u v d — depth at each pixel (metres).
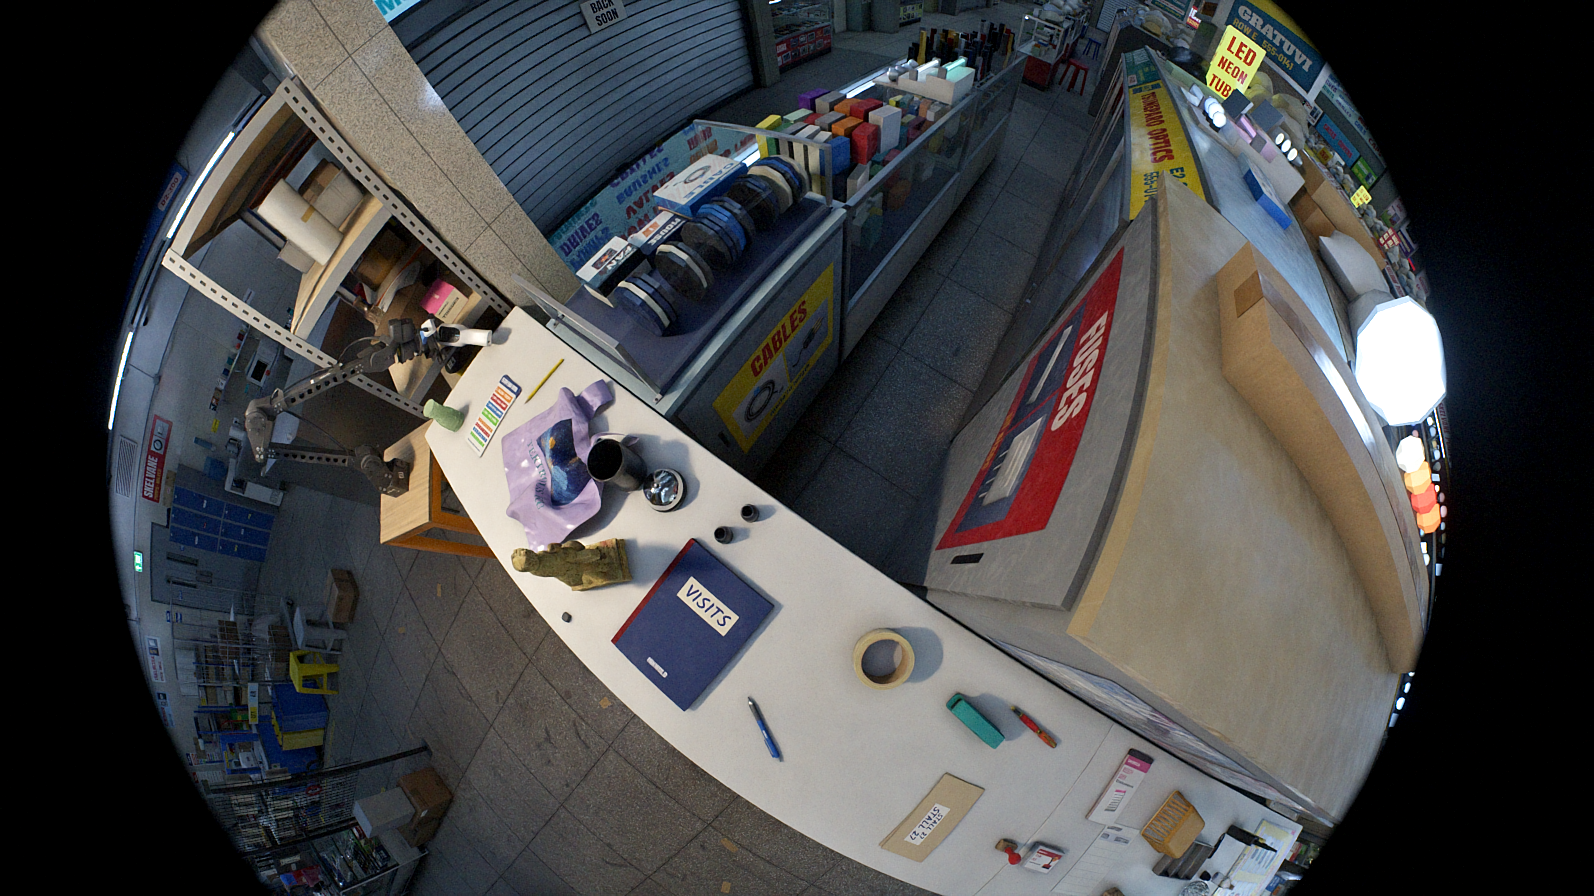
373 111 0.284
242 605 1.751
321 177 0.576
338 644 1.663
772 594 0.634
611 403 0.783
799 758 0.540
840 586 0.625
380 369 0.652
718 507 0.690
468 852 1.125
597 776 1.330
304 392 0.463
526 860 1.139
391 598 1.725
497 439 0.802
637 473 0.686
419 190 0.500
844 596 0.619
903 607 0.601
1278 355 0.137
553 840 1.199
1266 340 0.144
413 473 0.861
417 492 0.838
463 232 0.668
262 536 2.022
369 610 1.719
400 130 0.368
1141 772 0.393
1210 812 0.273
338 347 1.132
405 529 0.809
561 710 1.448
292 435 0.864
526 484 0.752
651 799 1.282
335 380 0.554
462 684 1.516
